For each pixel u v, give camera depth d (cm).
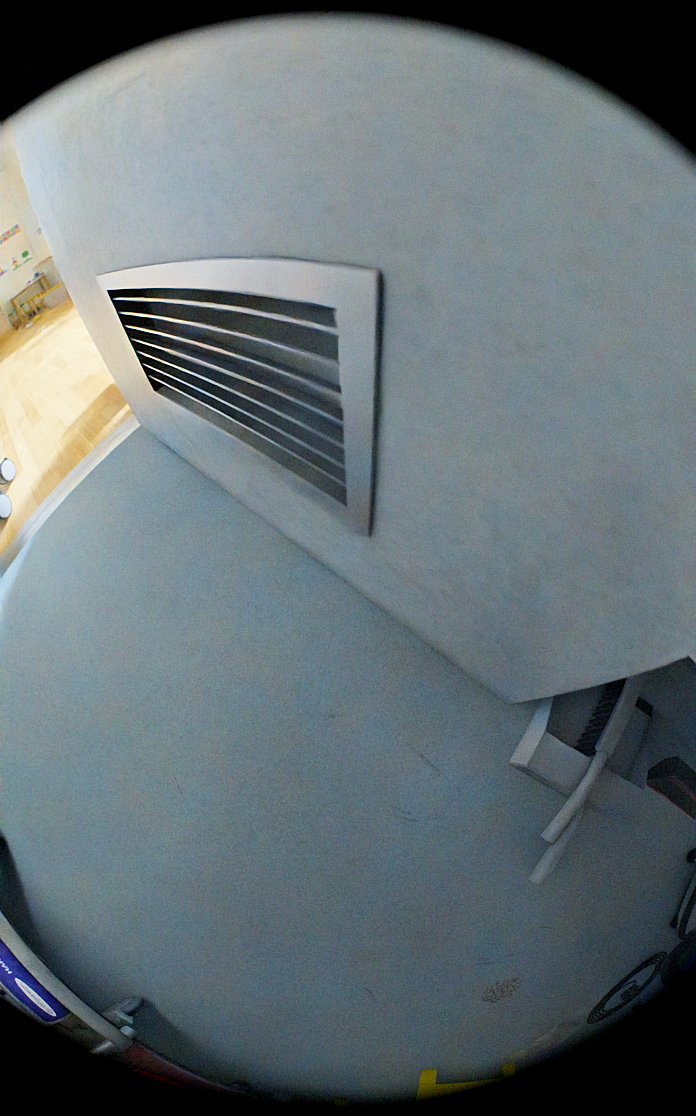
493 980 17.3
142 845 33.1
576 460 12.1
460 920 25.8
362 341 15.4
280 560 52.8
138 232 16.5
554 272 6.9
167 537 56.4
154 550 55.4
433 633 40.0
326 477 34.1
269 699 43.5
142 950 22.2
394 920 27.3
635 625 14.8
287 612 48.9
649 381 7.0
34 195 13.7
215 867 32.2
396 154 5.9
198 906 28.7
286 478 35.6
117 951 20.7
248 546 54.3
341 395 20.7
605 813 27.7
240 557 53.5
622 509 11.6
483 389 13.2
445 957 22.3
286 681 44.5
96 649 47.7
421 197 7.3
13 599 53.3
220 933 26.3
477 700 41.1
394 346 14.7
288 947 25.4
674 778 23.5
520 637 26.1
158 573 53.3
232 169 9.0
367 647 45.9
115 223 16.3
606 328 7.0
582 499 13.2
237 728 41.8
